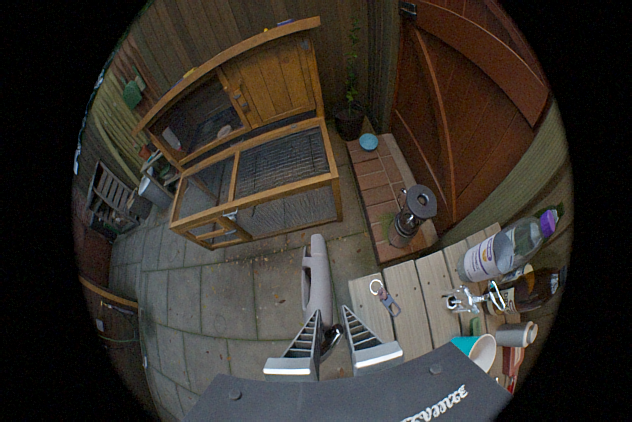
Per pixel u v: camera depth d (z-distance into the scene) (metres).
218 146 0.999
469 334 0.262
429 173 0.847
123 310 0.831
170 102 0.608
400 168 1.151
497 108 0.309
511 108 0.247
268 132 1.018
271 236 1.245
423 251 0.973
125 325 0.786
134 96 0.708
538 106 0.125
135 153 1.214
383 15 0.672
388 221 1.007
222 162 1.676
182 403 0.656
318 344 0.112
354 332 0.106
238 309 1.066
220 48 0.873
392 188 1.098
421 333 0.300
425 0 0.361
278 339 0.953
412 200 0.623
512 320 0.221
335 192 0.893
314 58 0.693
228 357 0.909
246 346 0.945
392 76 0.897
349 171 1.403
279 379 0.065
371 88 1.316
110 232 1.611
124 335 0.693
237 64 0.613
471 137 0.486
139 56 0.499
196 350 0.934
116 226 1.632
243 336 0.978
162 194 1.538
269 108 0.865
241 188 1.524
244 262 1.210
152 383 0.679
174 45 0.660
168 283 1.224
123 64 0.404
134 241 1.594
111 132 0.782
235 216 1.336
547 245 0.153
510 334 0.172
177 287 1.195
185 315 1.073
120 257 1.551
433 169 0.827
